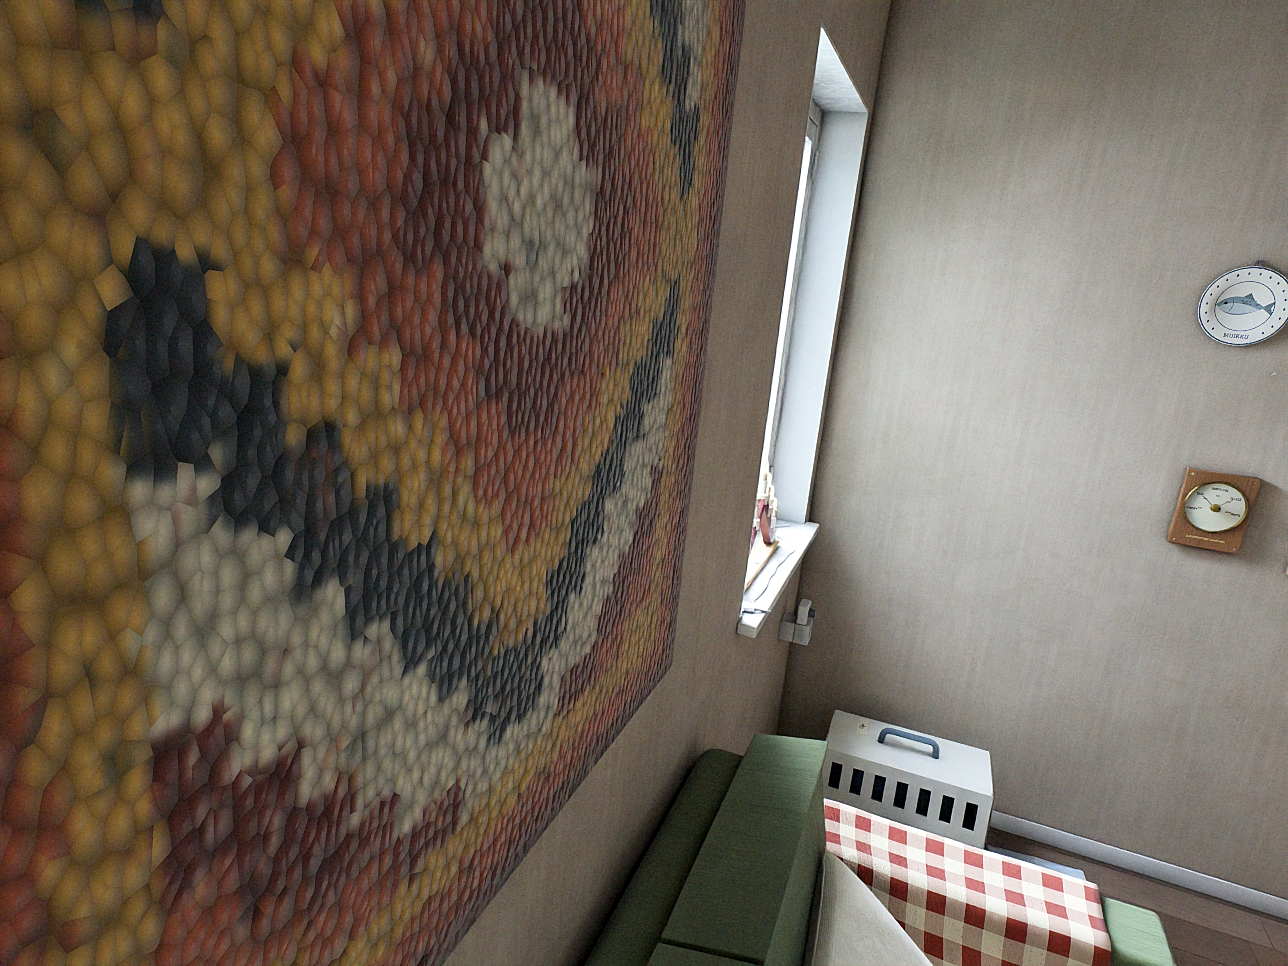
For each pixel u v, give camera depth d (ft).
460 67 1.557
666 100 2.541
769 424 7.846
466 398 1.775
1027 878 4.999
